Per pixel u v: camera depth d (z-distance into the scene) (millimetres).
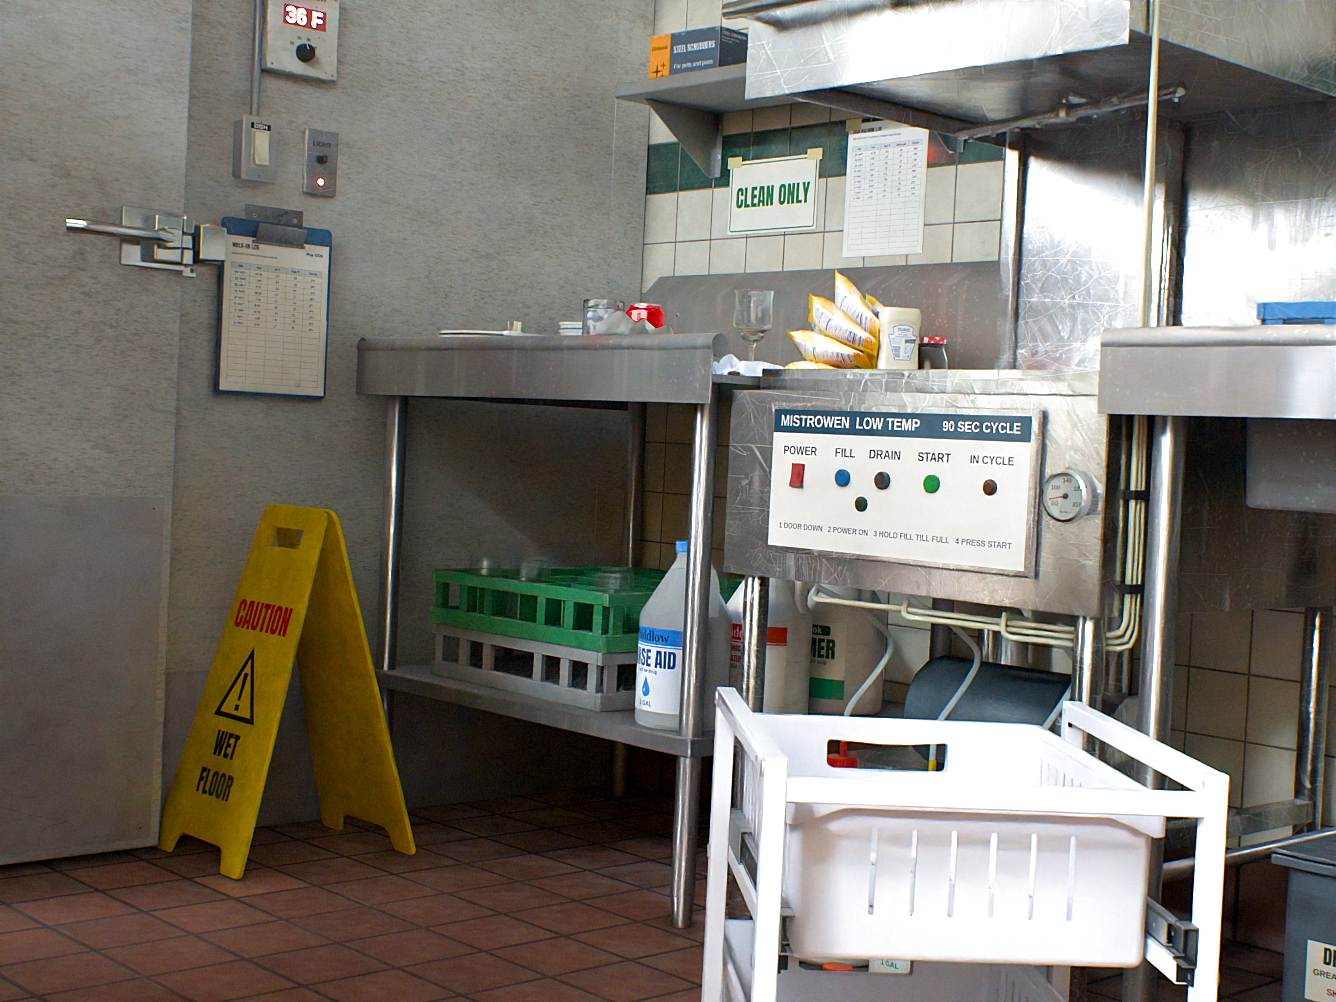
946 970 2139
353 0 3494
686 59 3693
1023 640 2427
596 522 3979
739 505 2774
